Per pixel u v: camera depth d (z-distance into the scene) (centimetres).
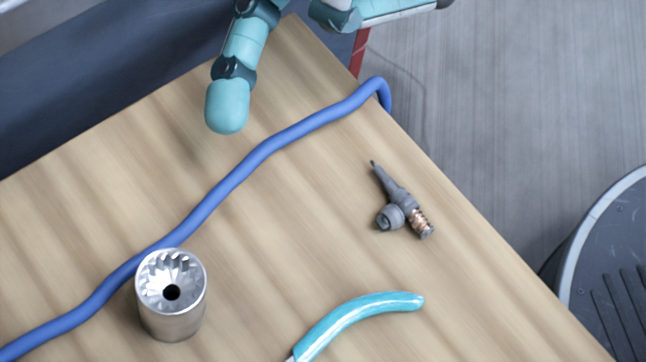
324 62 55.3
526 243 139.2
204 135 52.0
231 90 46.8
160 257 43.9
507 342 47.7
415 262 49.4
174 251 44.1
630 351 106.0
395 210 49.4
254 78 48.2
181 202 49.8
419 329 47.6
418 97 150.4
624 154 148.8
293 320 47.2
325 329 46.2
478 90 152.3
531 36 159.0
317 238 49.6
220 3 57.2
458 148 146.4
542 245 139.3
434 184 51.9
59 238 48.1
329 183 51.3
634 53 159.4
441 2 46.8
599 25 161.7
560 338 48.0
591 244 112.4
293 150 52.1
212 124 46.7
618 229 113.8
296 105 53.6
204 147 51.6
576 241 112.5
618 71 157.1
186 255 44.1
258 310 47.2
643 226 114.3
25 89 50.5
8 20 43.8
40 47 48.7
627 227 114.0
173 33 56.2
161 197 49.9
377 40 155.3
